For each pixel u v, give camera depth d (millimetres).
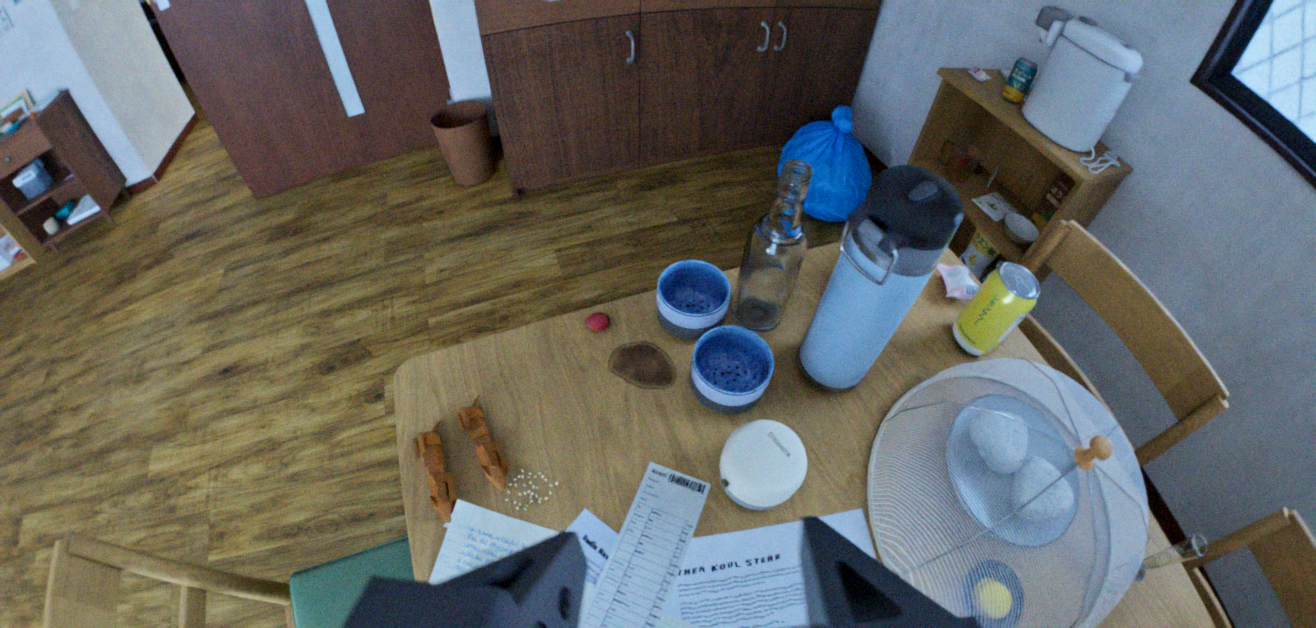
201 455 1045
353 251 1568
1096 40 759
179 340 1277
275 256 1542
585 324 557
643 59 1477
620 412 491
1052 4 1011
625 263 1577
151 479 969
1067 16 845
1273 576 337
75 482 894
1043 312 1390
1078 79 833
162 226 1650
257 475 1041
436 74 1738
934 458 469
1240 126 654
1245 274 730
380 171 1870
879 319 398
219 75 1296
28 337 1188
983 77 1120
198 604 407
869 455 471
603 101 1549
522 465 449
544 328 551
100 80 1370
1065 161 911
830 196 1639
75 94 1288
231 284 1447
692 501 436
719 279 545
